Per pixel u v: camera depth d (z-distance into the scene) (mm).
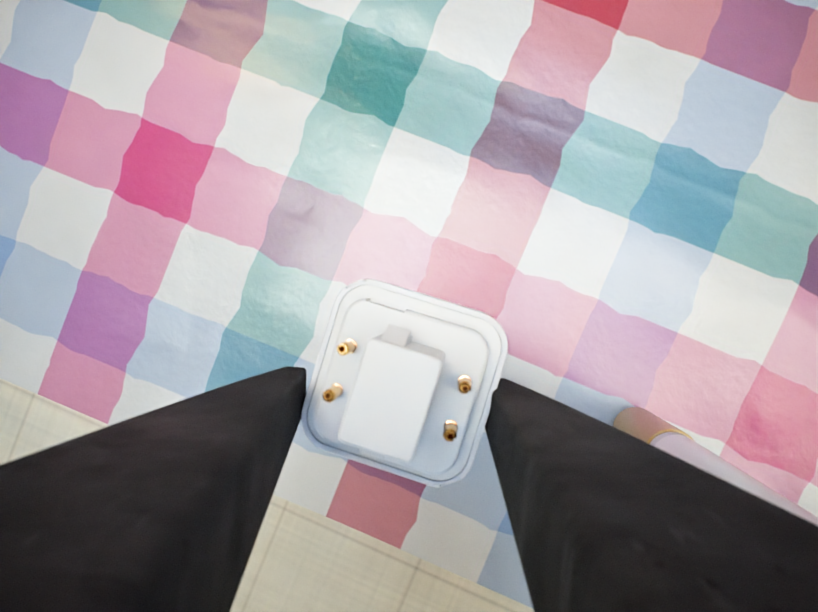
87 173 237
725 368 218
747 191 217
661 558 54
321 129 228
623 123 220
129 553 50
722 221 217
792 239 216
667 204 219
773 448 217
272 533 234
